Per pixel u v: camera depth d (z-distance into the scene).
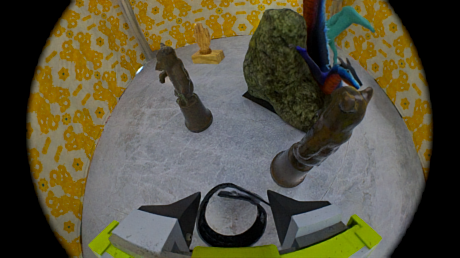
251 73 0.194
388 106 0.204
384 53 0.184
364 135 0.184
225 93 0.299
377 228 0.079
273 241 0.131
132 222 0.051
